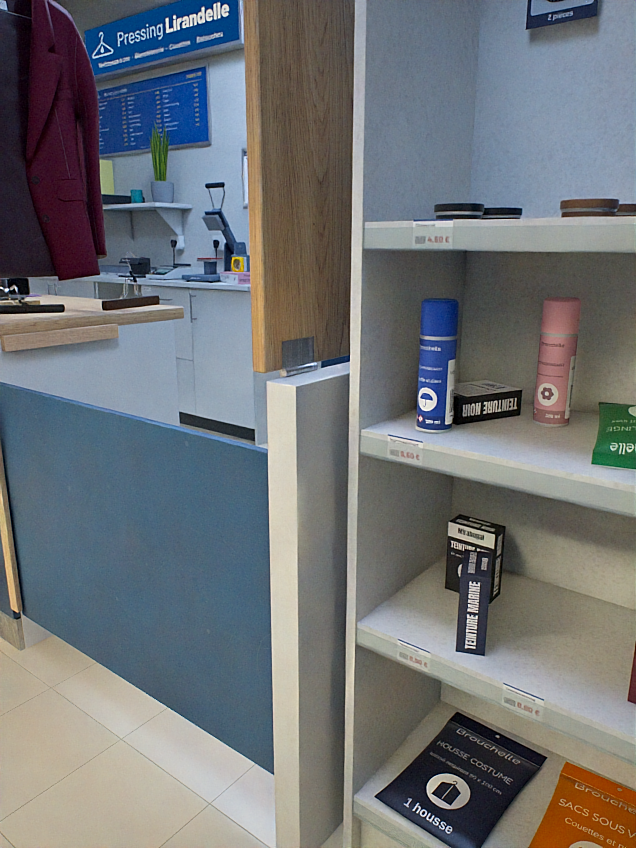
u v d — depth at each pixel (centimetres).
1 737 155.4
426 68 101.2
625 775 124.1
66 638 170.8
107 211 458.4
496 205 116.6
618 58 100.5
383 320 103.3
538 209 112.4
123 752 150.8
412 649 105.9
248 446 114.7
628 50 99.5
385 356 105.5
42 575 171.7
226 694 132.8
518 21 108.1
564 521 121.0
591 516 117.7
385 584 118.1
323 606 114.2
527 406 118.1
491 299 120.8
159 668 146.3
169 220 434.0
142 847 127.2
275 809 123.2
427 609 116.2
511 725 137.3
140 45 420.9
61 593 167.3
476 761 127.2
